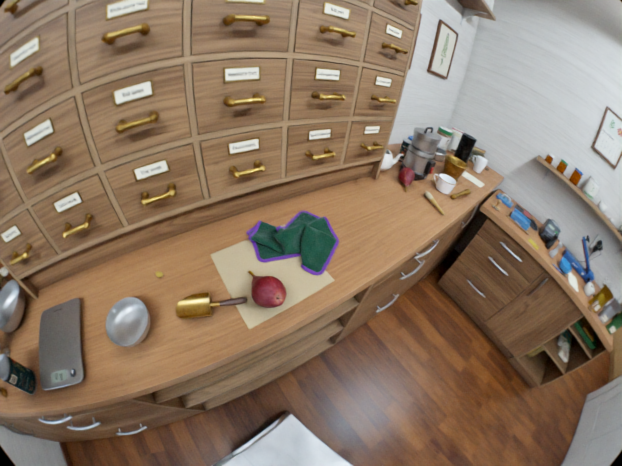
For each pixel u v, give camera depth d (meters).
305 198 0.719
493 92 1.086
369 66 0.502
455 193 0.896
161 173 0.391
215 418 0.803
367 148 0.670
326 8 0.334
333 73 0.464
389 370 1.103
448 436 0.756
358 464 0.688
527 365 0.924
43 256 0.266
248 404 0.897
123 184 0.348
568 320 0.650
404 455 0.708
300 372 1.069
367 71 0.508
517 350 0.986
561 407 0.611
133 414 0.386
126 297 0.382
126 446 0.503
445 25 0.791
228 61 0.329
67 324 0.268
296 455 0.223
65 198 0.266
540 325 0.833
